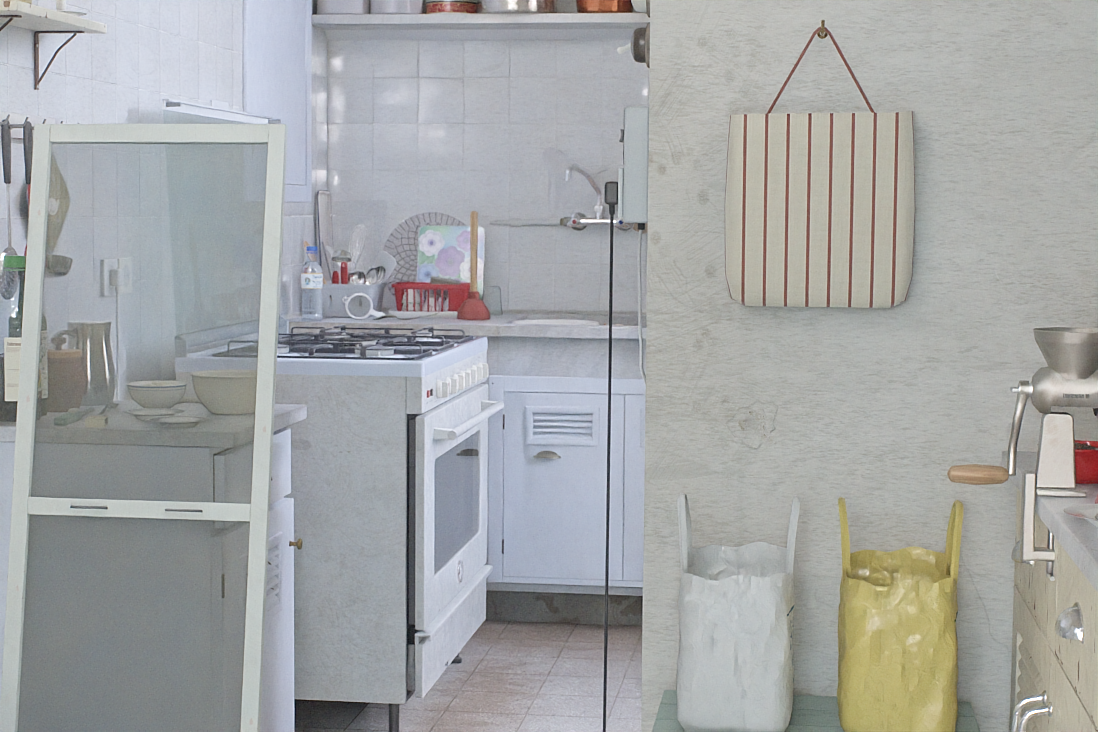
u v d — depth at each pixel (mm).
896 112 3007
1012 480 2922
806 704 3081
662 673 3213
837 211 3033
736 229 3059
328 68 6338
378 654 4494
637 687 5078
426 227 6307
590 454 5703
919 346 3114
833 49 3095
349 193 6360
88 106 4231
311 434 4474
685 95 3133
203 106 4720
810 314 3133
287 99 5823
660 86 3137
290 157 5870
